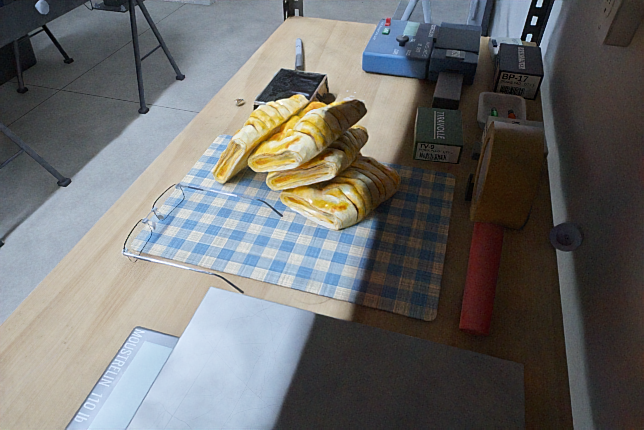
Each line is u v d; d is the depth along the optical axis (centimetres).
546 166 68.5
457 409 37.9
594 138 58.7
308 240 57.2
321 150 55.2
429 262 54.6
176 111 251.0
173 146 72.3
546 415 41.7
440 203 62.2
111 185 205.2
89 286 52.4
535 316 49.4
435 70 85.5
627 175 46.7
